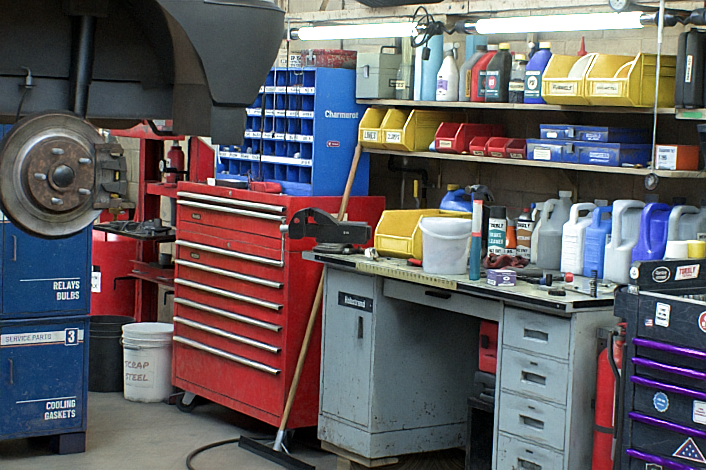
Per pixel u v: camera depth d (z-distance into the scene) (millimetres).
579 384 4426
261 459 6019
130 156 8692
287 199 5964
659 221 4822
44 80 3308
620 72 4791
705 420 3812
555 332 4469
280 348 6042
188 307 6734
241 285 6308
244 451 6146
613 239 4913
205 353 6601
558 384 4462
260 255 6163
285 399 6023
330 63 6113
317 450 6215
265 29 3276
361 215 6159
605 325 4467
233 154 6620
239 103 3252
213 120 3229
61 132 3065
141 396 7050
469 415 5095
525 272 4963
